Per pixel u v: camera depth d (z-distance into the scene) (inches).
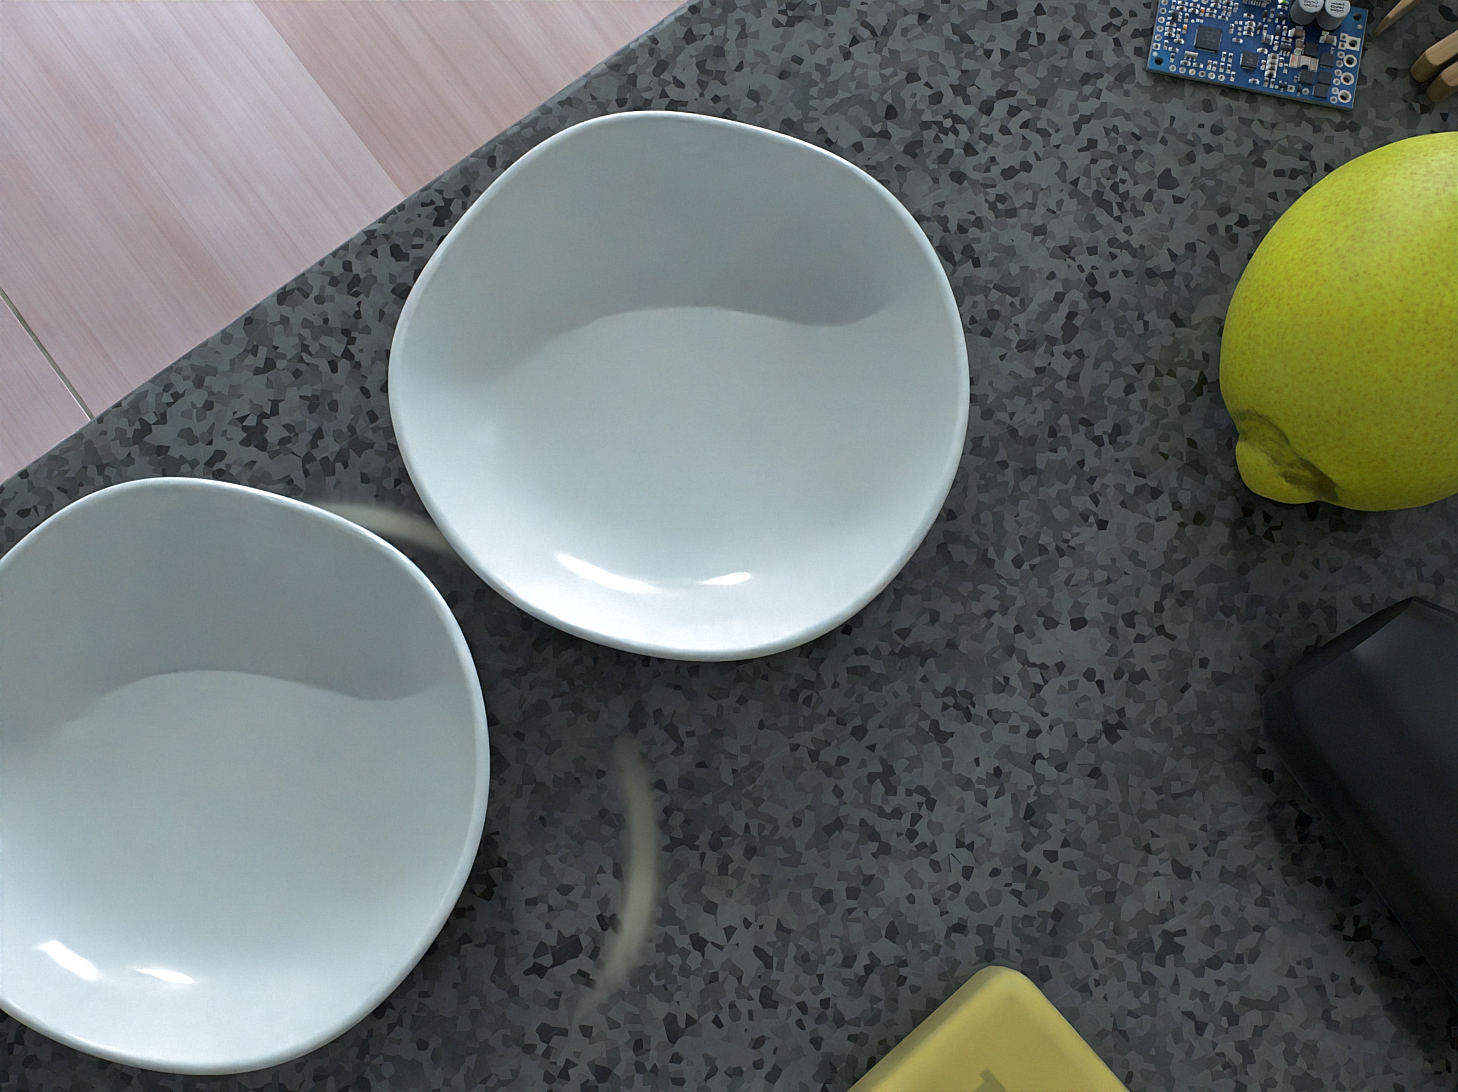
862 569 15.91
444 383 16.43
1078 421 17.25
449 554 17.03
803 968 16.35
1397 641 14.87
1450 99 17.83
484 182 17.68
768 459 16.81
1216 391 17.30
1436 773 14.60
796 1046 16.23
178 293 54.47
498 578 15.64
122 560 16.23
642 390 16.93
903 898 16.46
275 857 16.13
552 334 16.99
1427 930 15.12
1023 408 17.28
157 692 16.39
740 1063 16.21
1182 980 16.33
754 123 17.79
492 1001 16.30
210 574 16.40
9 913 15.65
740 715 16.76
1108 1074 15.07
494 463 16.61
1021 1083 14.96
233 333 17.42
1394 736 14.73
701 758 16.69
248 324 17.43
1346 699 14.83
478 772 15.28
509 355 16.87
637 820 16.55
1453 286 14.56
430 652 15.91
